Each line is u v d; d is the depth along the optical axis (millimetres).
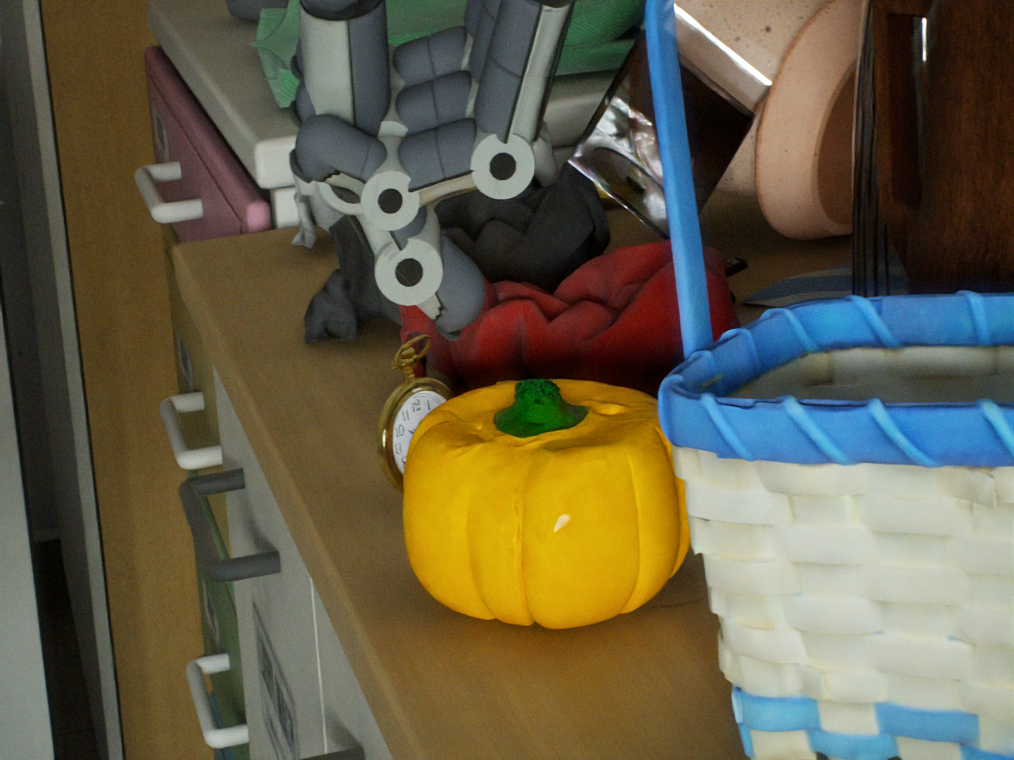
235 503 1470
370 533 993
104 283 2338
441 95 820
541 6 766
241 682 2002
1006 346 812
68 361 2348
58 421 2782
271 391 1191
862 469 689
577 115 1616
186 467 1896
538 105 790
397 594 928
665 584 914
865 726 722
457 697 834
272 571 1268
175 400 2033
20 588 1905
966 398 818
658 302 1088
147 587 2420
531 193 1314
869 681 713
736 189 1374
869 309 827
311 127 792
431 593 895
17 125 2947
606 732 799
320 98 810
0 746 1921
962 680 699
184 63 1947
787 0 1337
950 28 978
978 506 677
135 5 2286
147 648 2434
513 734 803
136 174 1971
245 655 1523
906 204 1069
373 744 1006
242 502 1427
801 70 1299
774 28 1327
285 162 1569
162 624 2433
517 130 790
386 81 815
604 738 794
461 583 878
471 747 797
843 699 718
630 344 1091
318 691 1171
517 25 770
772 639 723
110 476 2383
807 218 1331
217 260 1453
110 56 2291
